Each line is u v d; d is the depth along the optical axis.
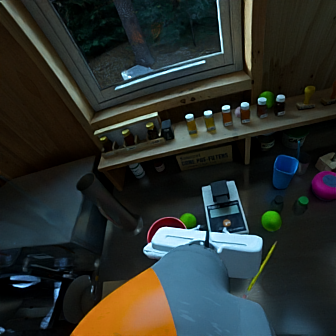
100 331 0.105
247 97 0.629
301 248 0.416
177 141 0.579
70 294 0.987
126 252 0.548
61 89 0.532
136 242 0.562
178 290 0.130
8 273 0.894
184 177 0.678
